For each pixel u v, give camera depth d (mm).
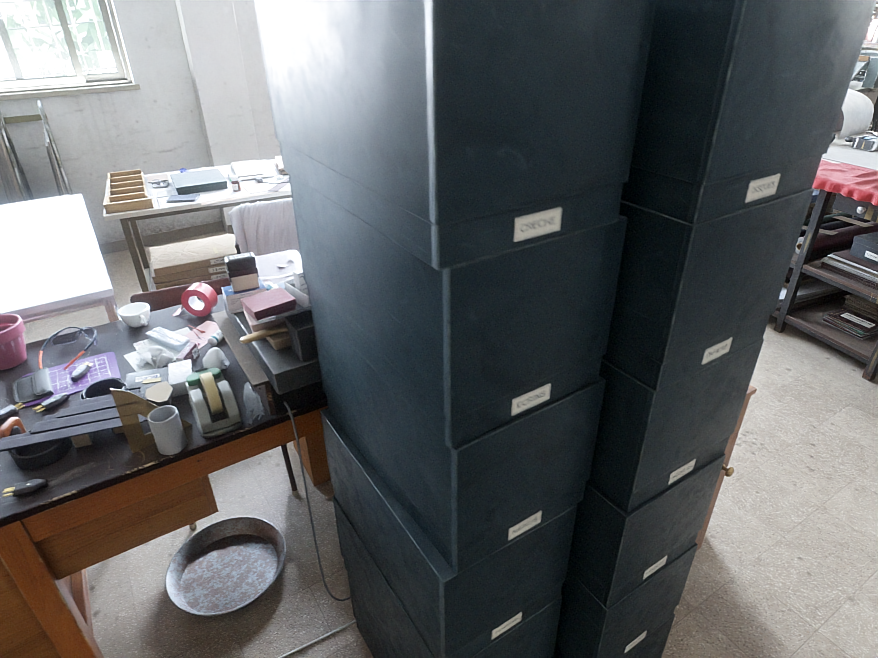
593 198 743
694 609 1802
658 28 733
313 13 732
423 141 592
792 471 2314
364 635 1704
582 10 605
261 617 1795
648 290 868
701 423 1062
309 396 1484
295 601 1841
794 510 2140
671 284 829
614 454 1042
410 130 608
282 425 1524
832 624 1754
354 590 1621
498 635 1144
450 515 890
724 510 2144
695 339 906
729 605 1812
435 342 741
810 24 718
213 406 1386
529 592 1129
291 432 1551
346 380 1139
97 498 1322
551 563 1127
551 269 758
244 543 2033
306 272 1134
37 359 1708
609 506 1087
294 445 2447
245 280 1509
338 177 826
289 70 861
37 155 3884
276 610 1815
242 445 1481
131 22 3858
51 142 3558
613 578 1143
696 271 822
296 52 817
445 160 591
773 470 2320
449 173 600
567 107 650
